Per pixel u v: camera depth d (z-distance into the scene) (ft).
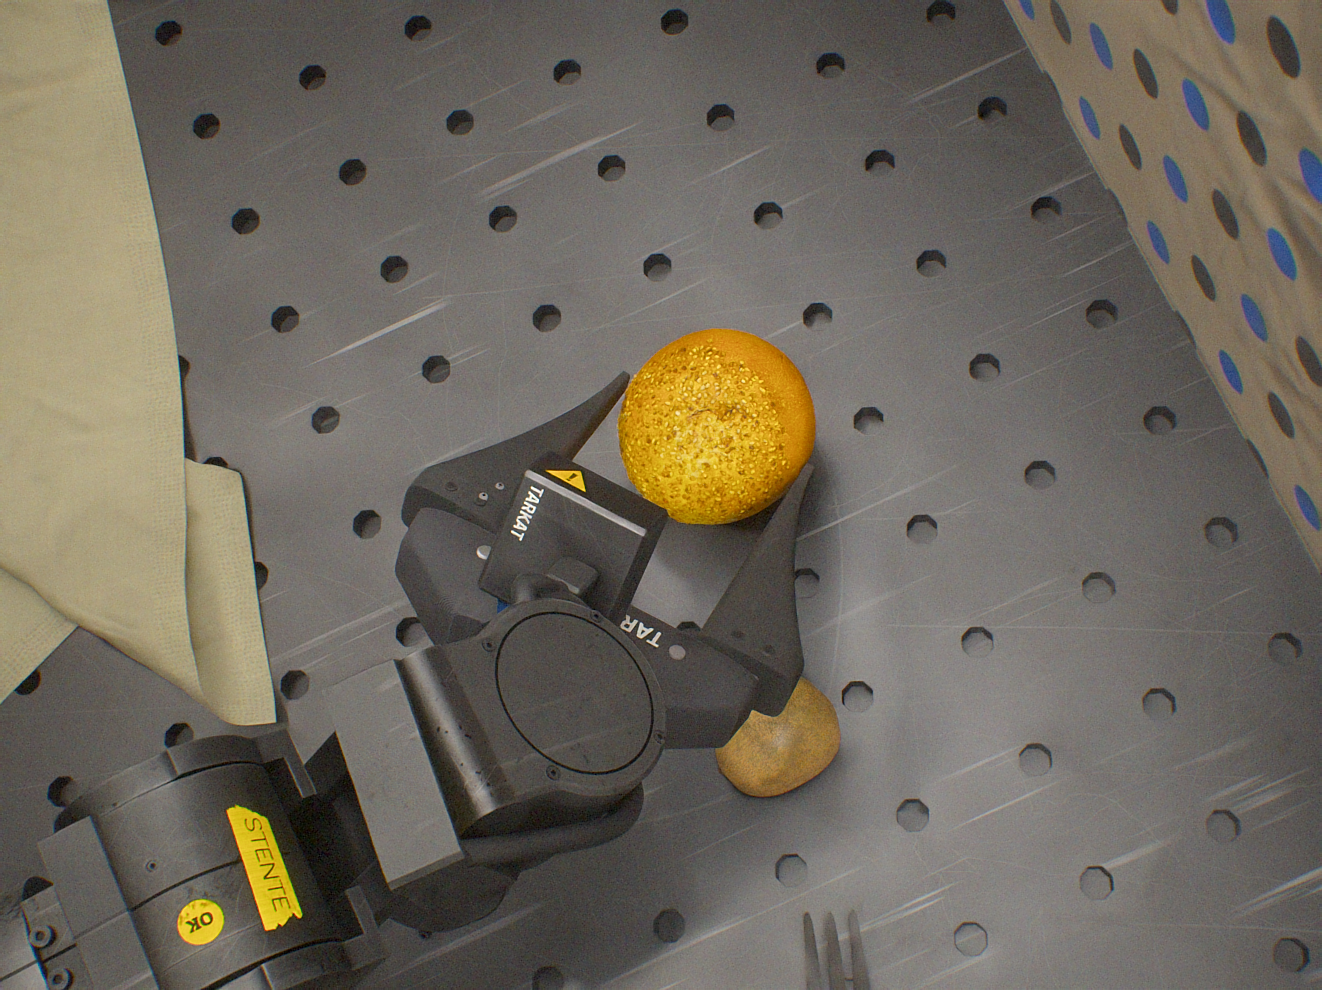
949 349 2.649
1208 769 2.462
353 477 2.724
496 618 1.719
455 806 1.627
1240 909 2.415
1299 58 1.836
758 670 2.143
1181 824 2.450
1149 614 2.521
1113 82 2.428
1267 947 2.400
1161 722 2.484
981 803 2.490
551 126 2.819
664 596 2.617
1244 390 2.465
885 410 2.640
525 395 2.719
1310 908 2.404
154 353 2.810
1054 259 2.661
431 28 2.886
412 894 1.637
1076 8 2.444
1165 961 2.412
